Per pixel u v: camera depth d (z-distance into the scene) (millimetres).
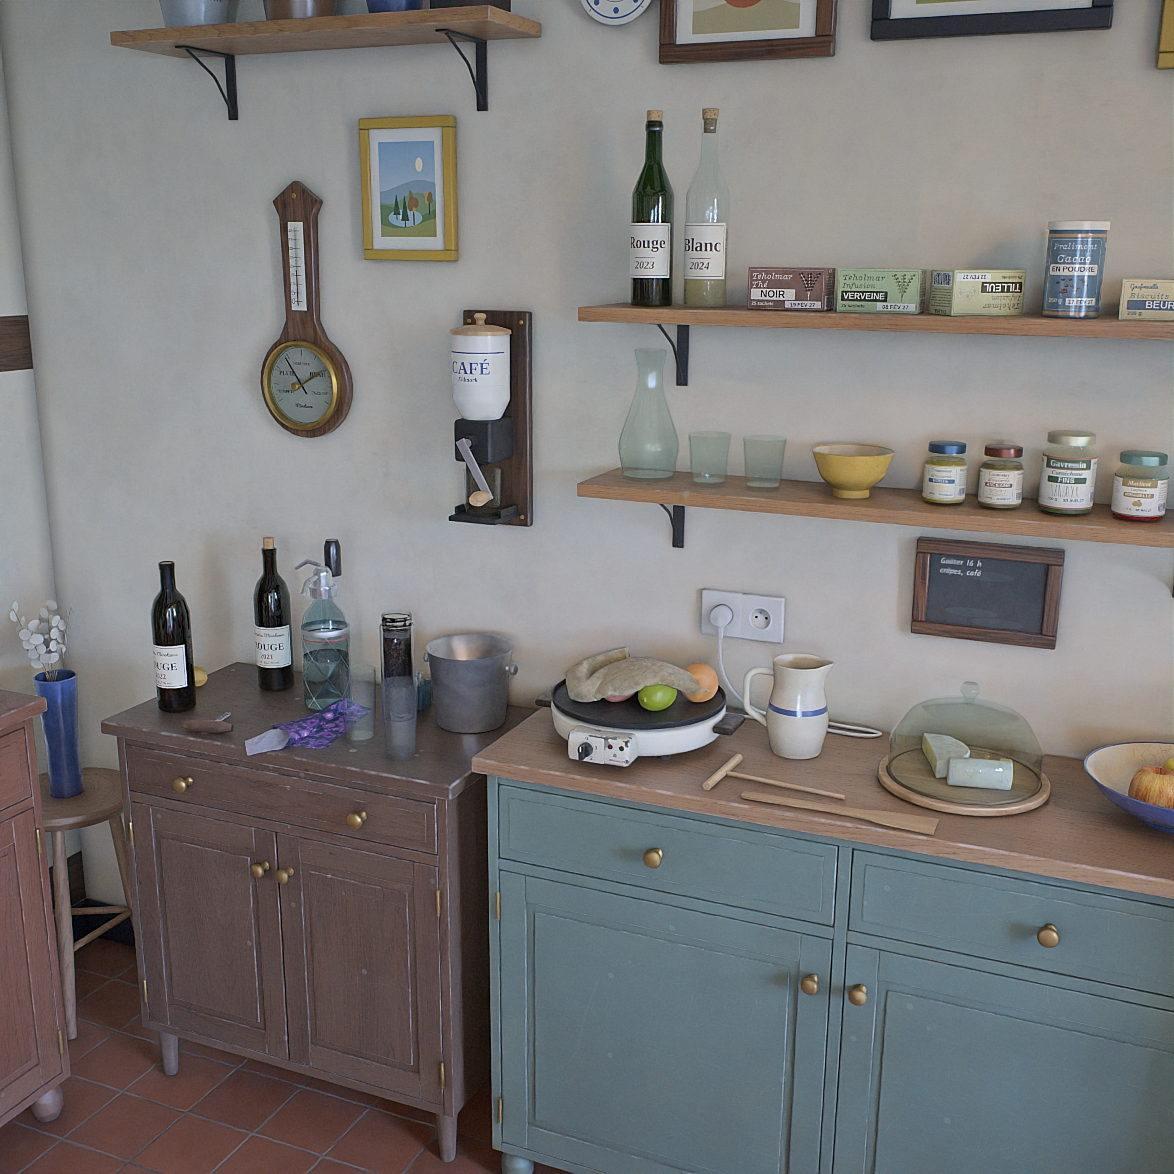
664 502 2255
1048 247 1992
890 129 2160
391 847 2393
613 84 2326
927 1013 2049
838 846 2049
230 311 2761
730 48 2209
